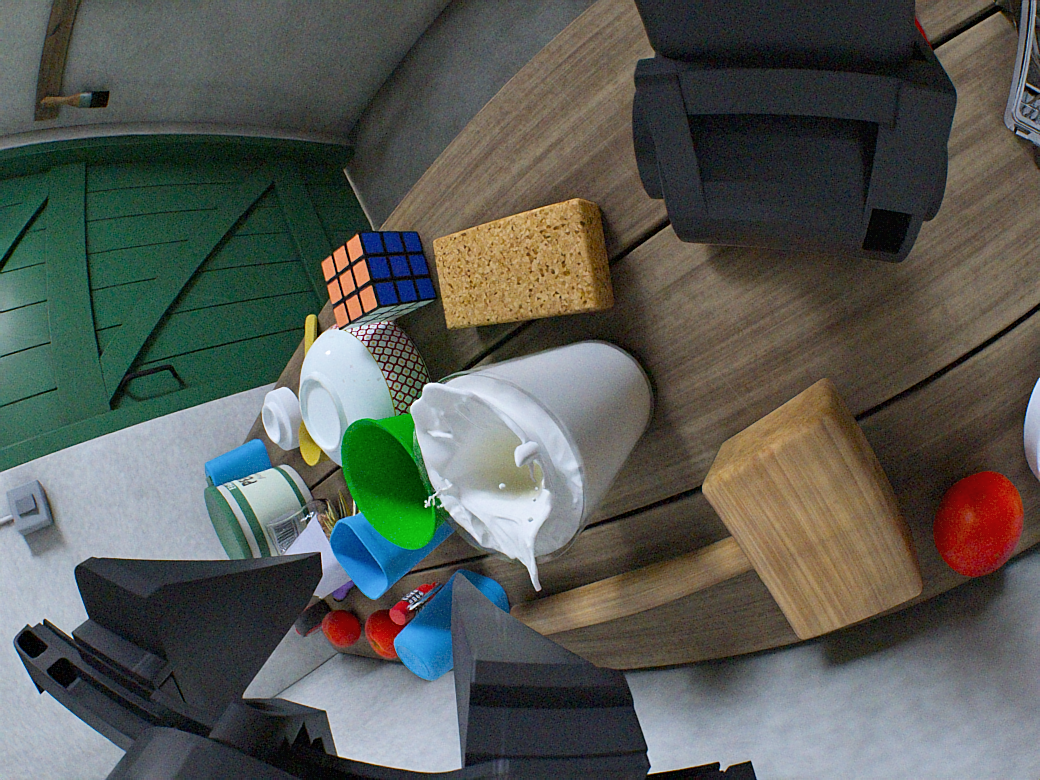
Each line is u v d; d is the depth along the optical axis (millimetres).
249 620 89
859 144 61
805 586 166
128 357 705
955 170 125
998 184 111
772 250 195
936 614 161
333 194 1436
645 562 279
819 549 159
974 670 103
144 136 831
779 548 171
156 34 614
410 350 342
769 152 73
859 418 190
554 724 56
